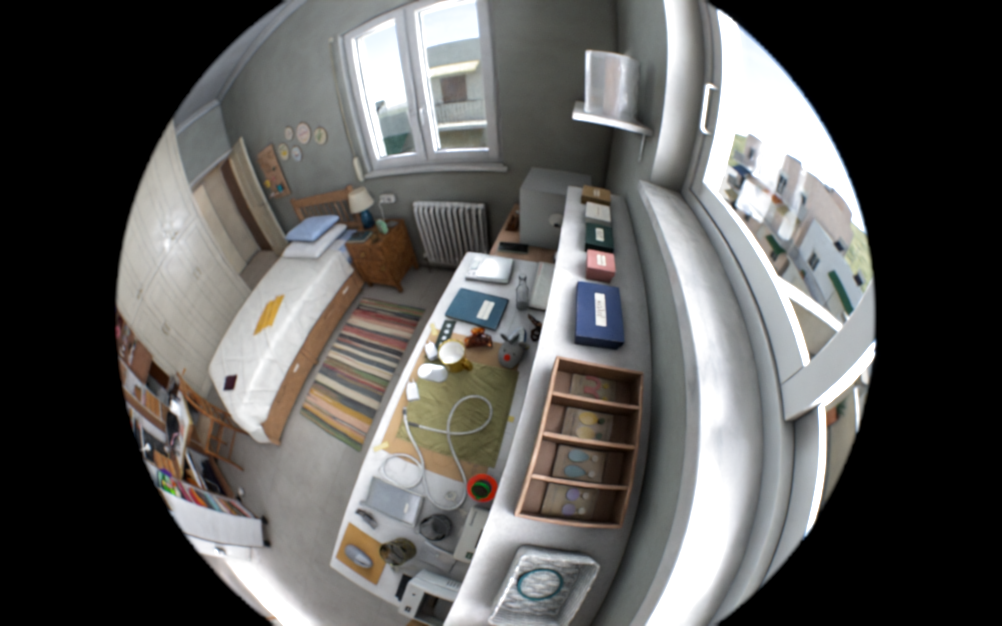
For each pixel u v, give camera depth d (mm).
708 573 56
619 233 605
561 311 457
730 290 255
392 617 511
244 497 833
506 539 235
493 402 758
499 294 1025
